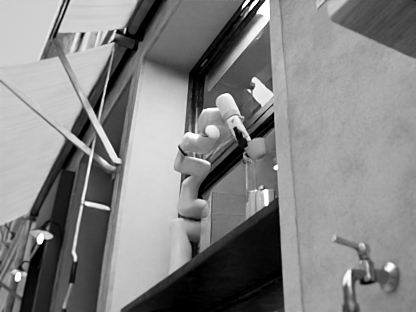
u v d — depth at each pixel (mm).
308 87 1449
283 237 1285
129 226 2788
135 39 3830
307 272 1160
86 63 3843
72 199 4402
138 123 3242
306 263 1175
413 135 1018
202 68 3586
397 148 1046
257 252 1727
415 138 1010
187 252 2196
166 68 3657
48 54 13136
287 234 1274
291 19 1695
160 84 3538
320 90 1387
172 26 3388
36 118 4073
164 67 3652
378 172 1071
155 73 3571
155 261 2747
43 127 4304
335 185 1185
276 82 1619
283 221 1311
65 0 3132
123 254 2668
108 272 2599
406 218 955
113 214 2910
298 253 1211
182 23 3372
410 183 979
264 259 1785
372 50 1240
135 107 3303
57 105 4123
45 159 4982
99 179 4671
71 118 4553
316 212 1213
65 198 4488
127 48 4059
